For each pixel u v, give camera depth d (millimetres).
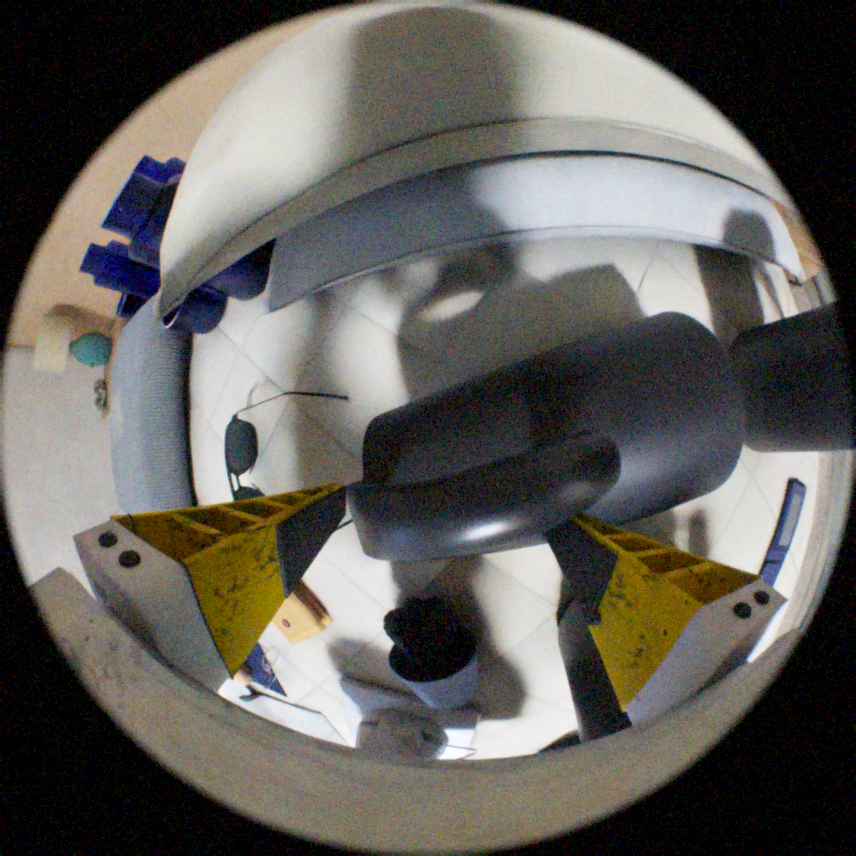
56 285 238
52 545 350
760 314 161
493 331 252
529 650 239
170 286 107
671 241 197
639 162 114
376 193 172
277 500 78
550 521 75
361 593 287
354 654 292
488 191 160
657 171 111
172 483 315
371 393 282
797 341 71
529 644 240
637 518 134
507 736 238
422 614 215
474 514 75
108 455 842
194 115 160
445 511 77
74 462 614
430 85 51
